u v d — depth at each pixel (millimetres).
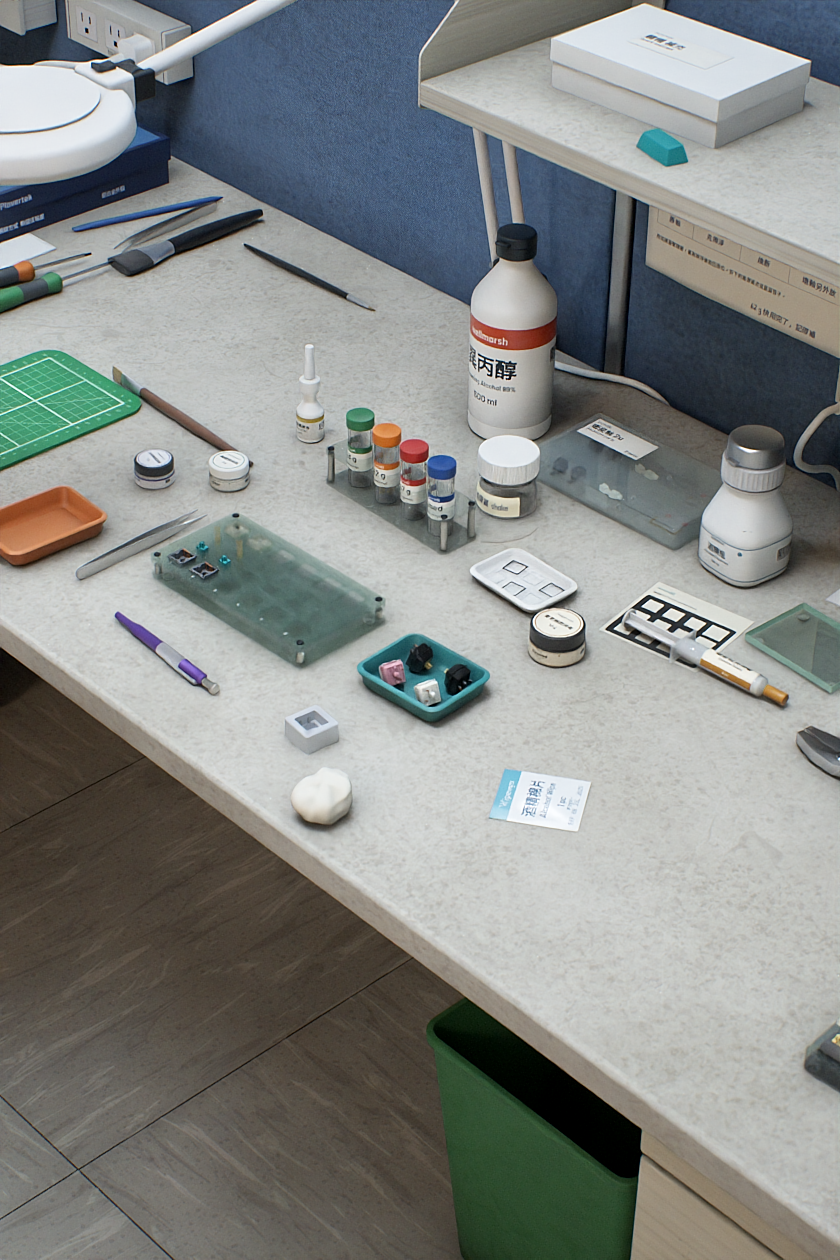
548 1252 1979
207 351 1955
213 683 1565
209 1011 2366
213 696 1566
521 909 1400
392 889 1412
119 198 2188
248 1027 2349
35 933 2455
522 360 1794
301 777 1498
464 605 1658
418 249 2097
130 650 1607
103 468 1801
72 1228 2137
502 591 1656
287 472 1800
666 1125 1270
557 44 1634
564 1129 2163
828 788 1498
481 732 1539
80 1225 2140
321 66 2097
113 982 2398
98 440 1834
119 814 2615
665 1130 1273
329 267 2084
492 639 1625
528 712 1558
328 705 1560
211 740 1528
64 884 2518
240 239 2127
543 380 1815
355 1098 2273
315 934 2461
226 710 1554
